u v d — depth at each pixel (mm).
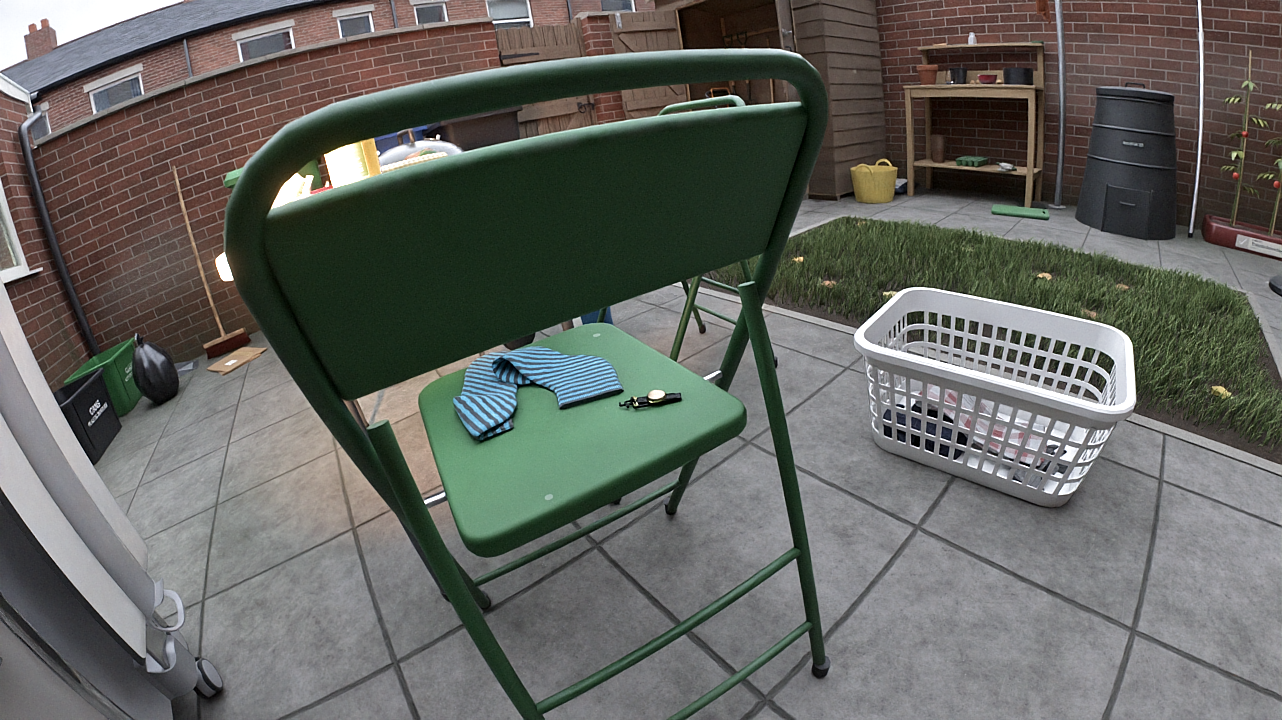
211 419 1733
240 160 2577
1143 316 1222
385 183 230
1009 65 2761
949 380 829
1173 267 1614
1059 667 497
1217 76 1582
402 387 1737
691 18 4361
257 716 586
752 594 779
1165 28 1738
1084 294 1447
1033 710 458
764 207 418
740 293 498
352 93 2919
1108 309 1334
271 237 208
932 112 3424
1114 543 640
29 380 418
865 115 3547
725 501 999
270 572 921
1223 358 921
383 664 711
